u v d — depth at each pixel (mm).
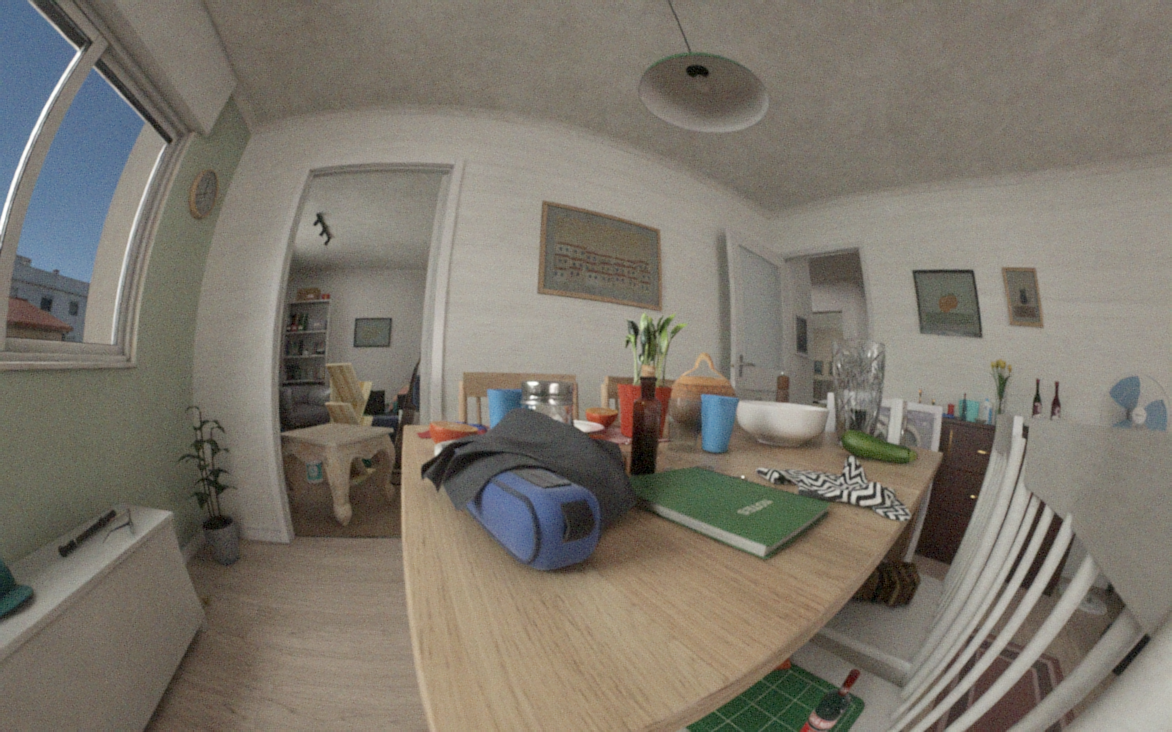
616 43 940
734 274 2221
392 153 1441
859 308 3644
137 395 602
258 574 1075
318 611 1002
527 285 1857
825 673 326
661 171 2112
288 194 1231
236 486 1308
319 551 1465
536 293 1881
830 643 430
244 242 1166
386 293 5019
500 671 128
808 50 563
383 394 3666
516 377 1190
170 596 424
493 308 1803
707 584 202
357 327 4893
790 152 1532
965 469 900
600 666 134
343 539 1658
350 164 1346
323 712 534
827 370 7390
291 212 1259
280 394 3630
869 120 801
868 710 202
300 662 695
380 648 912
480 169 1659
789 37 541
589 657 141
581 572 226
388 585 1322
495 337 1825
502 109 1567
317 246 3430
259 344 1319
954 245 943
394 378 5242
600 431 848
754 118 635
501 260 1785
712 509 308
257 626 756
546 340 1933
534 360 1920
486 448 301
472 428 584
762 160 1762
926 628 287
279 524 1425
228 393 1257
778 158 1662
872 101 643
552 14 743
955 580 278
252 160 1034
